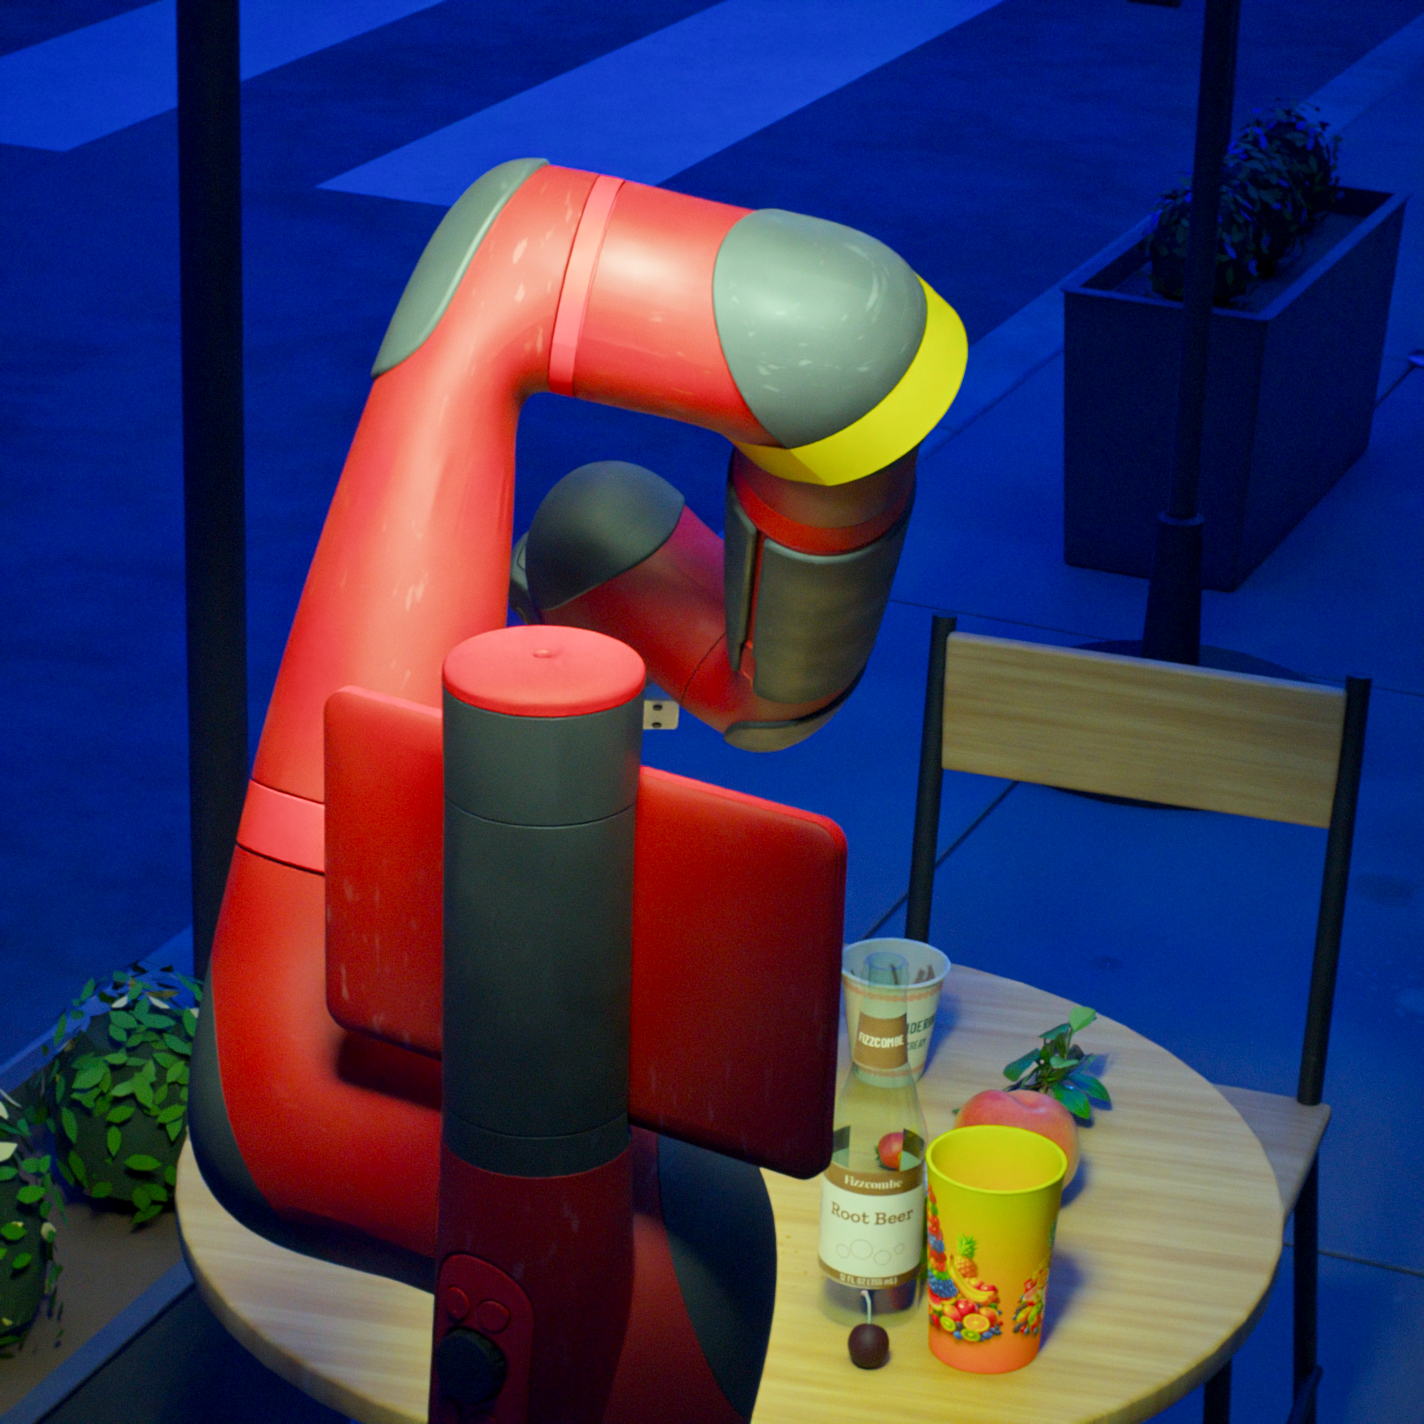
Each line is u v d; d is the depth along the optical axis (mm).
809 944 1589
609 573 2180
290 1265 2386
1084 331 5587
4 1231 2885
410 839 1684
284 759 1817
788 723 2131
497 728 1567
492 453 1815
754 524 1939
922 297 1808
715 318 1782
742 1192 1735
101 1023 3134
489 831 1587
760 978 1605
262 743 1838
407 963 1707
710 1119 1643
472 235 1800
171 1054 3105
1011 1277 2266
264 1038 1800
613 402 1829
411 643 1801
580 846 1588
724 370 1792
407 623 1800
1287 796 3163
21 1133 2937
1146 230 5606
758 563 1979
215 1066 1815
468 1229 1659
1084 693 3188
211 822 3629
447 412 1795
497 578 1830
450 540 1803
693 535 2195
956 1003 2744
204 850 3640
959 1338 2289
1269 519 5754
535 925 1597
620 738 1582
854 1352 2288
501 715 1564
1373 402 6246
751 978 1607
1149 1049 2687
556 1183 1642
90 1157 3112
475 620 1818
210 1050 1821
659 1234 1708
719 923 1607
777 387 1788
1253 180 5766
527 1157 1637
